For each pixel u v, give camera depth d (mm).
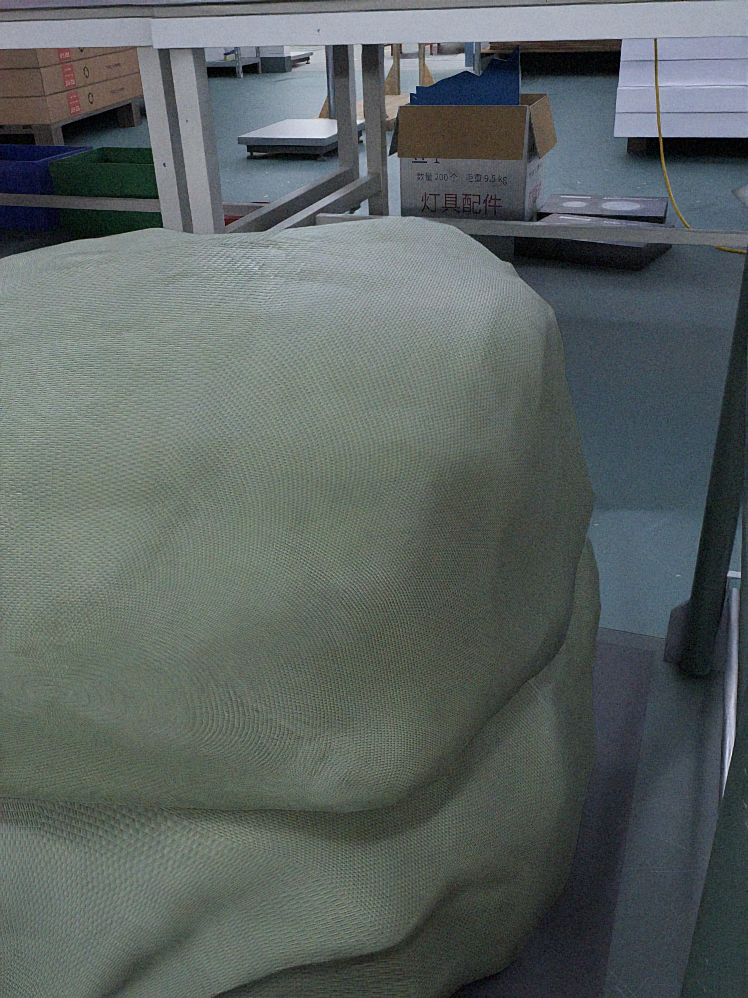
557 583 482
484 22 1510
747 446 436
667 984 555
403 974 455
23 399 384
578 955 572
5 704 388
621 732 735
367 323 380
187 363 371
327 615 346
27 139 4920
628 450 1523
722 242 2069
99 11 1846
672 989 552
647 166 3590
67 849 479
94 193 2932
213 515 352
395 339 374
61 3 1812
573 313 2127
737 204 2985
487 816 464
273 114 5392
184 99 1784
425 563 357
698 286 2263
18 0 1840
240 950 435
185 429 352
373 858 436
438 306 402
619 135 3601
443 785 463
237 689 361
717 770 699
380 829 446
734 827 211
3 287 470
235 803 406
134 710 372
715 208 2950
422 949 461
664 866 627
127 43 1821
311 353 365
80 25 1837
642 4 1422
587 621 622
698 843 642
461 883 457
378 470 344
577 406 1682
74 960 444
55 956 450
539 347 403
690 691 775
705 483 1418
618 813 665
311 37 1616
